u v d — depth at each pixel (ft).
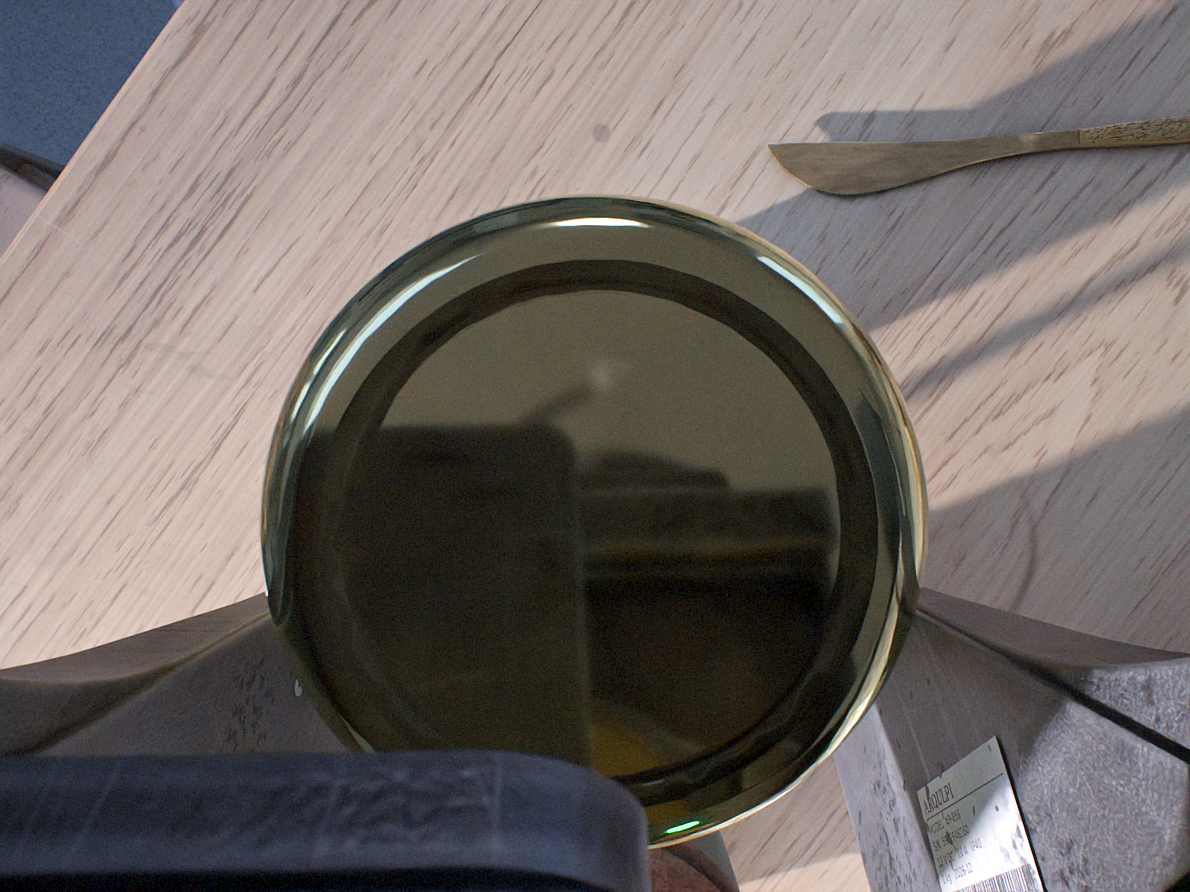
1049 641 0.274
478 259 0.233
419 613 0.245
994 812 0.269
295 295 0.884
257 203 0.877
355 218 0.880
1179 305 0.901
